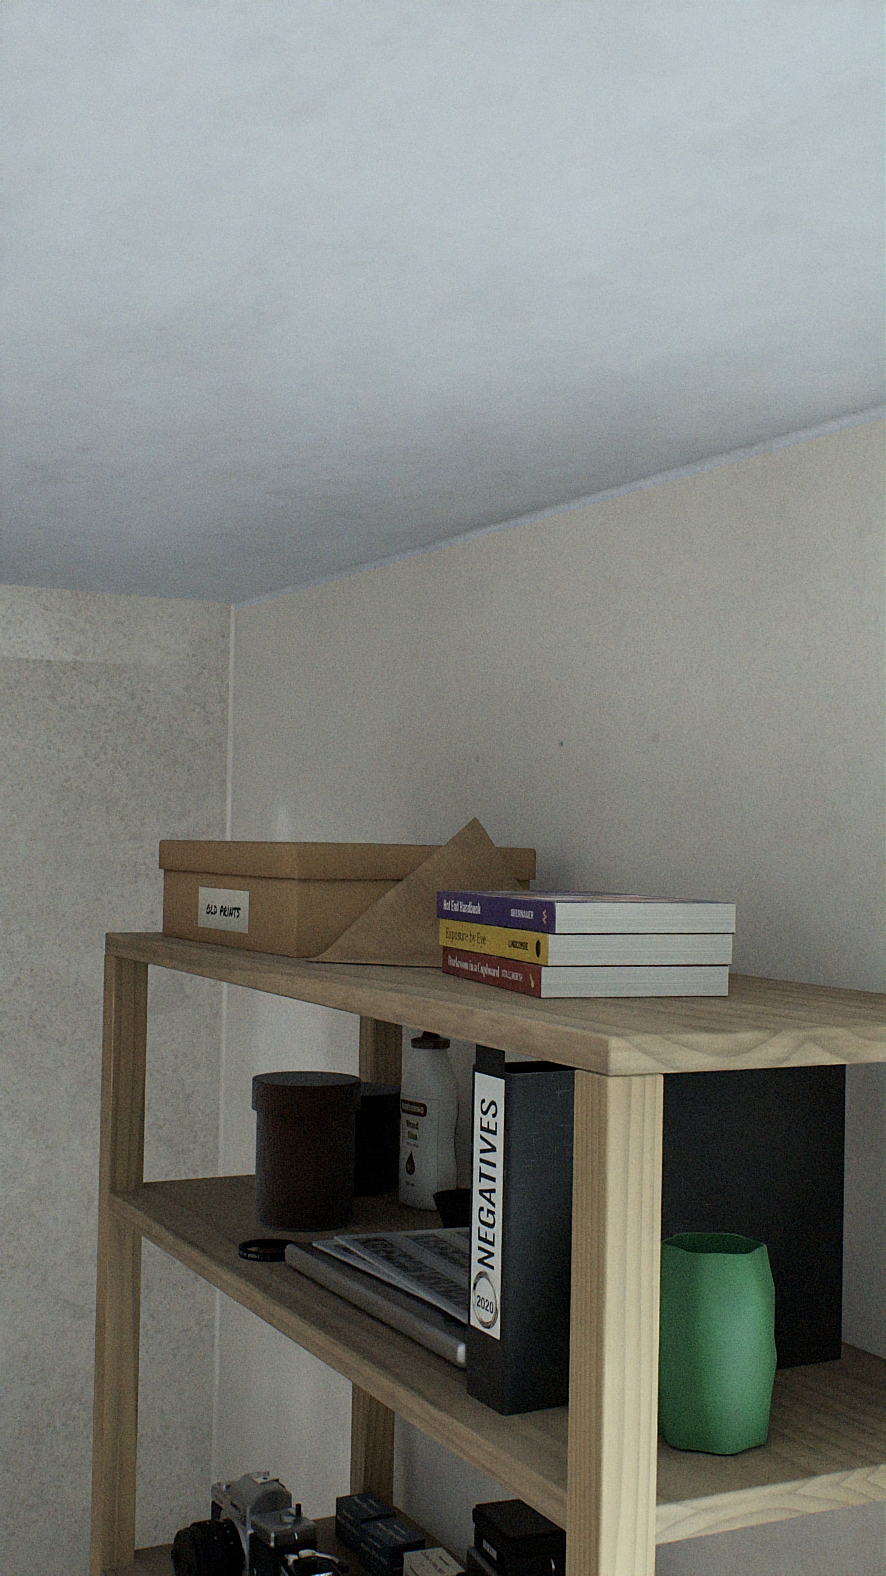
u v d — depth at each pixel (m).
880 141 0.758
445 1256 1.321
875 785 1.216
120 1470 1.668
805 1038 0.955
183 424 1.316
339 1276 1.290
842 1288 1.233
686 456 1.392
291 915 1.417
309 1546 1.584
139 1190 1.674
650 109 0.729
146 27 0.664
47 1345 2.233
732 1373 0.980
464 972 1.241
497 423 1.293
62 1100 2.244
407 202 0.843
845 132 0.749
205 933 1.570
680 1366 0.989
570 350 1.094
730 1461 0.977
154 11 0.651
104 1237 1.672
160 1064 2.303
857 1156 1.223
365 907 1.443
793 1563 1.272
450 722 1.788
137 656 2.293
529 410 1.251
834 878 1.252
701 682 1.402
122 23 0.661
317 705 2.095
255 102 0.730
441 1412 1.053
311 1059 2.083
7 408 1.276
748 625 1.350
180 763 2.318
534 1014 1.004
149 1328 2.293
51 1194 2.237
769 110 0.728
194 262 0.938
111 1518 1.664
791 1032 0.951
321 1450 2.027
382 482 1.519
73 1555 2.246
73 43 0.679
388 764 1.916
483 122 0.746
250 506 1.645
